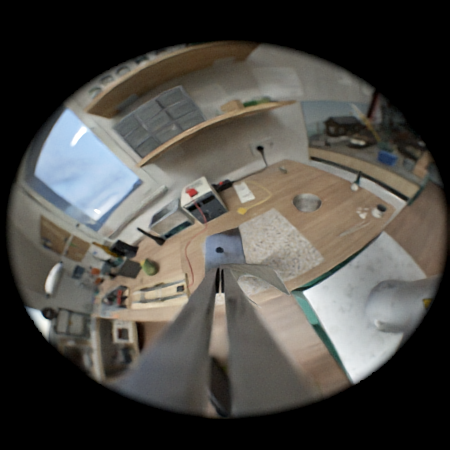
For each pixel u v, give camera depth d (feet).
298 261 0.811
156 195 1.821
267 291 0.775
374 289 0.393
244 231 1.243
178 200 1.633
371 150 0.851
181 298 0.982
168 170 1.629
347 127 1.023
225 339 2.209
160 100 0.571
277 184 1.519
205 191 1.207
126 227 2.183
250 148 1.637
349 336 0.298
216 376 1.022
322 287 0.658
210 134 1.342
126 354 1.587
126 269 1.437
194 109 0.791
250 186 1.762
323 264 0.701
